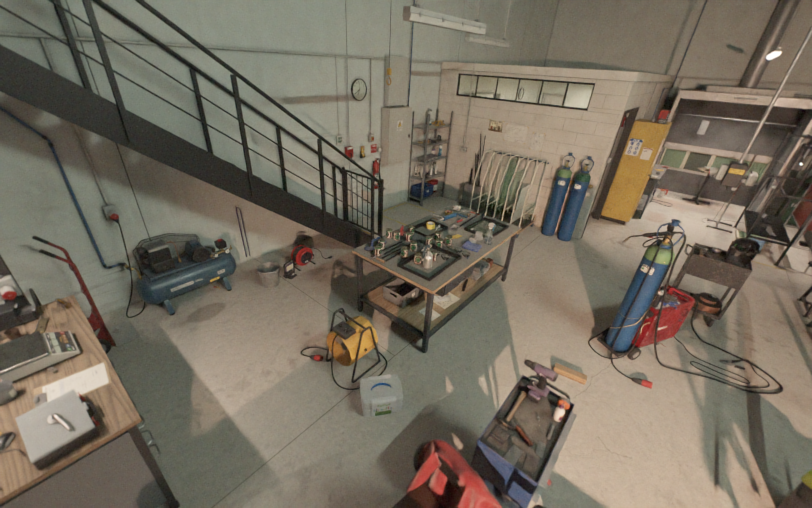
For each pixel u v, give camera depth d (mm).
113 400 1912
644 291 3264
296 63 4497
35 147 2981
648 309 3320
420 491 1822
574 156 5763
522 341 3810
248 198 3695
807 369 3659
